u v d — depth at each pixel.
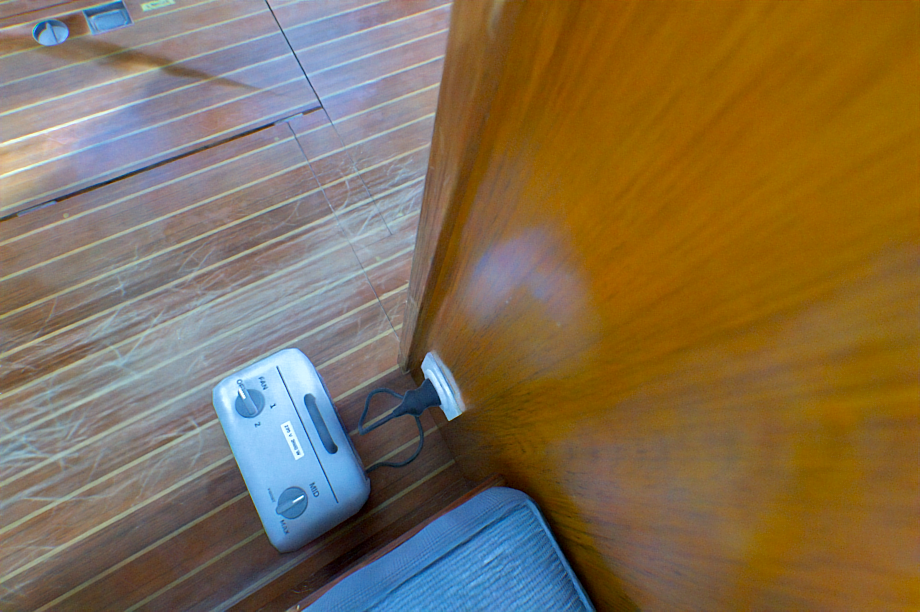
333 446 0.525
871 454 0.116
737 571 0.188
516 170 0.208
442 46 1.037
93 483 0.697
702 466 0.179
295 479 0.535
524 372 0.308
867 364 0.107
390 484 0.759
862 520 0.126
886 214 0.092
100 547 0.676
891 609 0.130
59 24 0.920
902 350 0.099
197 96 0.911
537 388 0.299
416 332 0.549
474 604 0.337
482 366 0.391
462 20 0.174
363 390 0.795
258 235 0.847
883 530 0.122
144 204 0.832
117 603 0.660
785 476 0.144
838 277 0.105
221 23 0.968
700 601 0.226
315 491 0.534
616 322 0.189
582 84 0.150
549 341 0.254
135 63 0.911
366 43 1.008
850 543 0.133
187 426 0.739
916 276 0.091
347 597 0.347
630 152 0.144
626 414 0.213
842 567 0.139
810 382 0.122
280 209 0.868
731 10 0.101
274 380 0.563
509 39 0.170
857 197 0.095
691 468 0.186
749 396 0.143
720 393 0.154
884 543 0.123
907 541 0.117
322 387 0.628
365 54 1.000
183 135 0.882
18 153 0.825
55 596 0.651
